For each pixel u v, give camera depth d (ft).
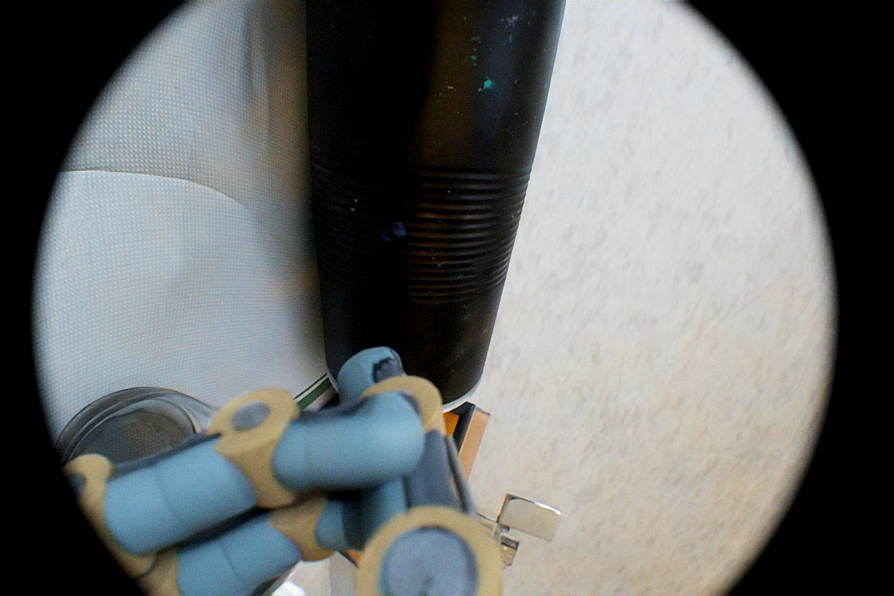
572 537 1.271
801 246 0.770
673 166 0.848
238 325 0.506
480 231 0.442
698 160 0.821
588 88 0.870
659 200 0.884
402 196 0.395
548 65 0.380
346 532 0.185
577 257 1.003
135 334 0.362
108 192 0.293
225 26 0.341
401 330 0.500
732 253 0.848
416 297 0.469
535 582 1.402
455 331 0.522
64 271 0.274
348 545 0.189
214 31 0.332
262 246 0.507
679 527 1.101
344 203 0.424
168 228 0.366
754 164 0.770
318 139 0.413
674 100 0.802
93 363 0.322
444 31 0.305
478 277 0.485
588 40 0.833
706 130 0.794
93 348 0.319
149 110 0.301
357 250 0.449
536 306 1.086
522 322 1.116
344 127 0.375
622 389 1.056
